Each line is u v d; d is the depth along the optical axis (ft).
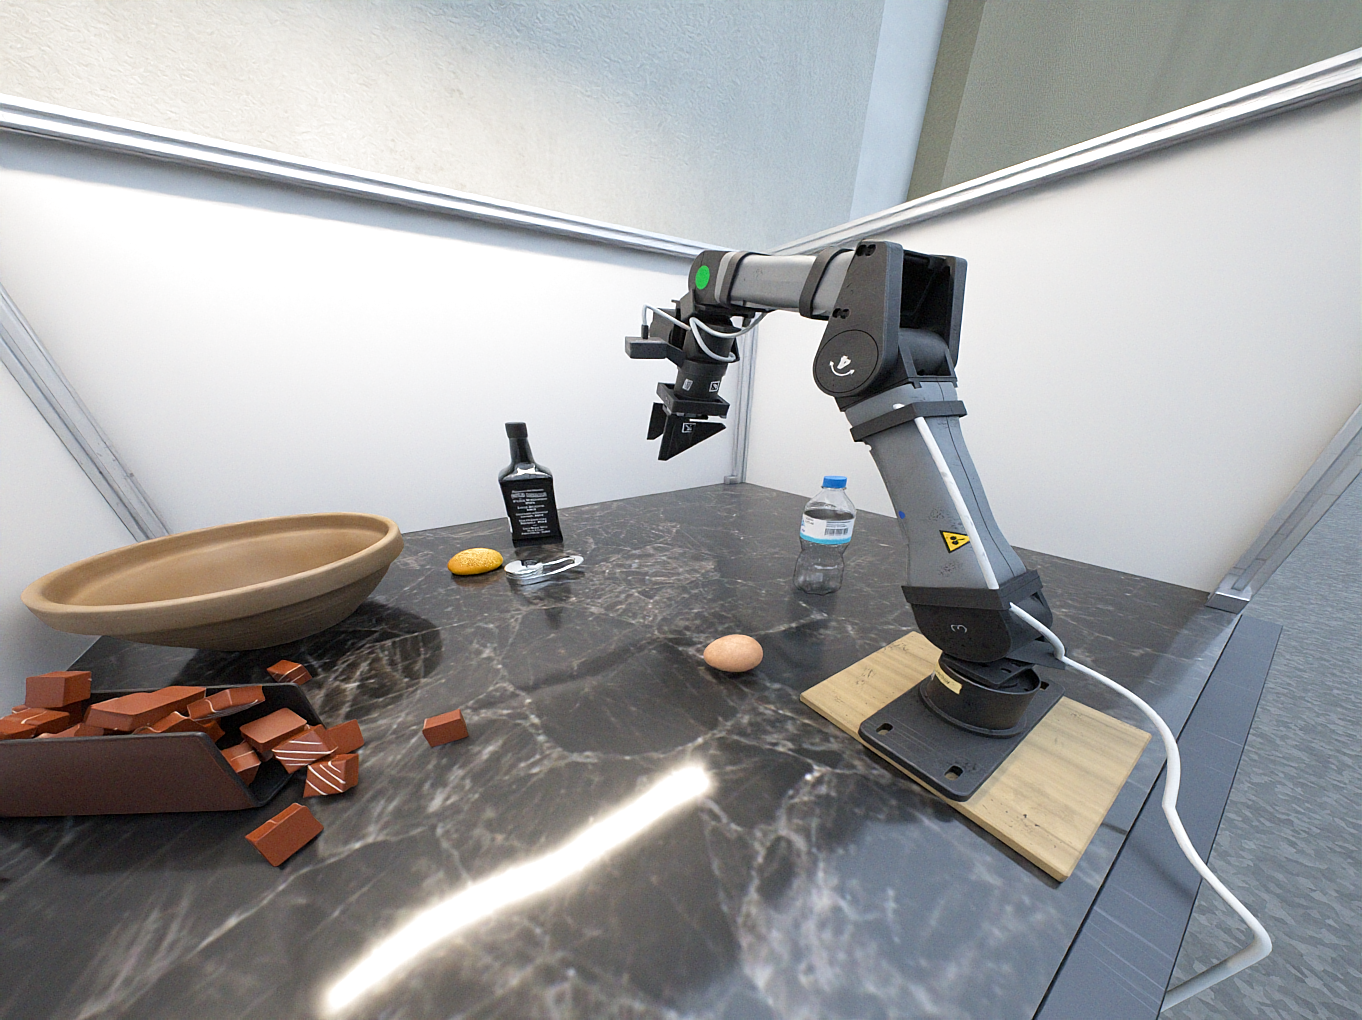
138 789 0.845
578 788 0.952
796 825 0.868
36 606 1.101
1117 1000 0.624
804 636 1.524
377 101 2.158
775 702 1.207
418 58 2.170
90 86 1.735
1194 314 1.639
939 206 2.103
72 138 1.469
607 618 1.653
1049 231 1.888
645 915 0.722
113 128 1.496
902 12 3.426
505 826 0.870
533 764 1.013
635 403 3.136
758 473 3.822
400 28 2.098
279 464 2.185
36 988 0.639
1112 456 1.940
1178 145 1.556
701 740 1.079
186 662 1.403
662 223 3.134
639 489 3.483
